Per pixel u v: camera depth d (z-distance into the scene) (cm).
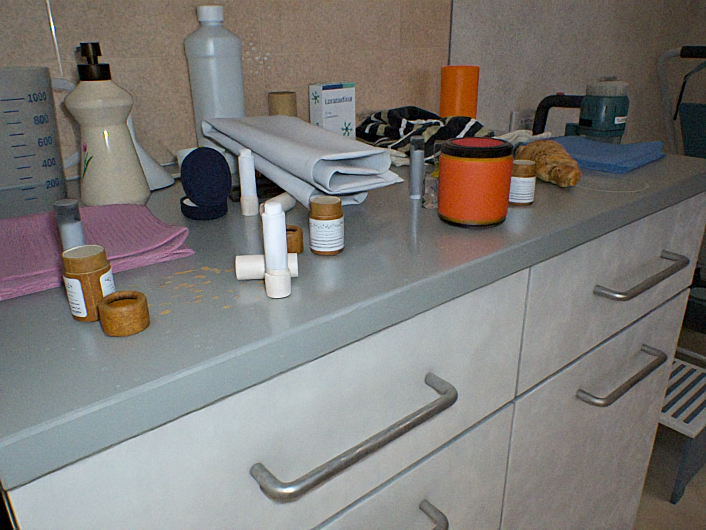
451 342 52.2
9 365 33.7
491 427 61.9
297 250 49.8
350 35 99.8
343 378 44.1
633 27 163.1
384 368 47.0
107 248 49.1
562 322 65.6
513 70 133.8
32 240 51.5
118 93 58.8
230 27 85.5
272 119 70.4
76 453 30.0
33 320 39.1
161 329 37.6
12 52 69.0
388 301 42.6
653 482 146.4
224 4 83.9
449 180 55.0
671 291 86.1
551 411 70.7
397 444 51.4
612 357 78.6
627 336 79.9
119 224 55.3
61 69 72.8
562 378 70.0
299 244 49.8
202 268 47.3
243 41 87.5
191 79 76.0
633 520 109.7
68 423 29.3
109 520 34.3
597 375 77.0
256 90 91.2
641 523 134.3
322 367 42.3
